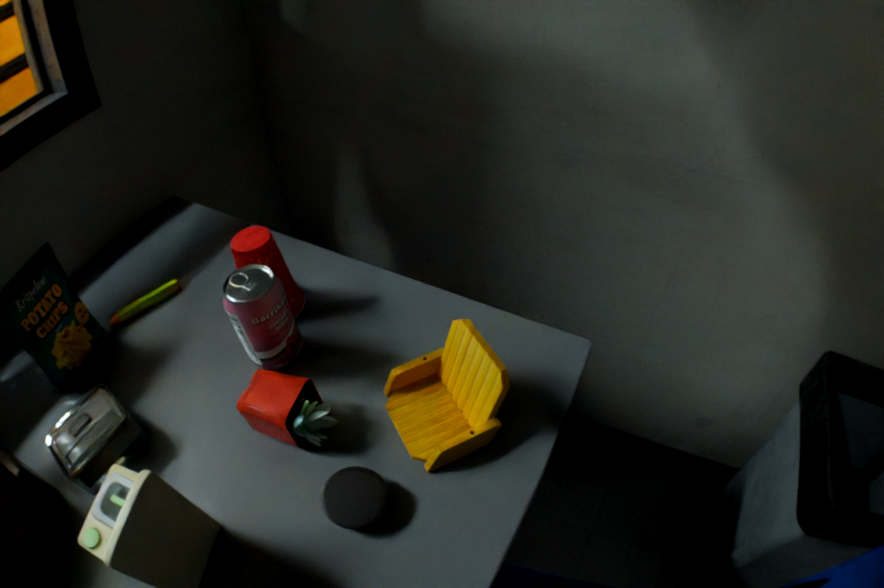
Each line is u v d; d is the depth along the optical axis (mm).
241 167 948
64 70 490
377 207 980
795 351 681
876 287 519
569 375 469
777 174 531
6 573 222
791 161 507
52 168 540
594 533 970
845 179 469
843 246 525
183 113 757
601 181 693
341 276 593
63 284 428
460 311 543
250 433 420
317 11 719
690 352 815
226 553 325
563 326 942
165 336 515
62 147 546
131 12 564
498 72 656
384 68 743
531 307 952
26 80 1643
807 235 554
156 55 650
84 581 273
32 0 409
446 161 815
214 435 416
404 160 860
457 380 434
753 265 637
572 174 711
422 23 655
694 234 664
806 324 638
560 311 919
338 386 465
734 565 650
